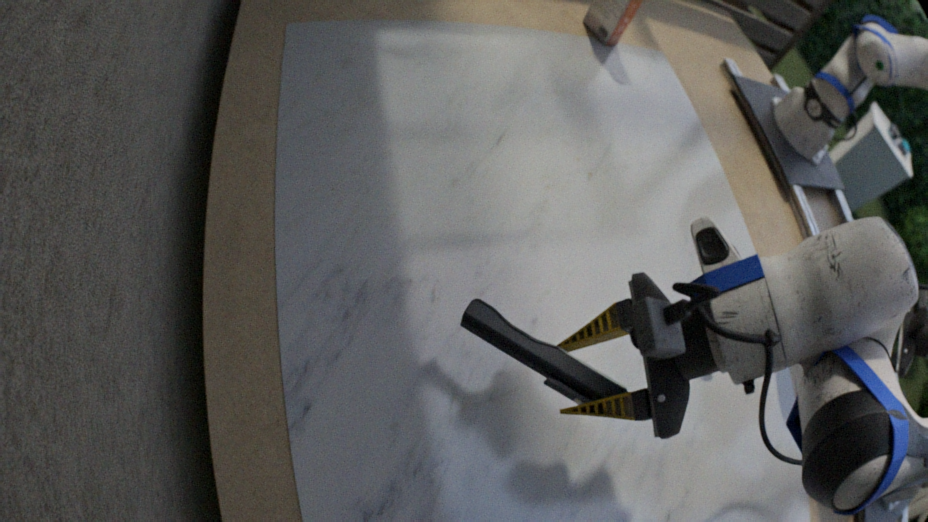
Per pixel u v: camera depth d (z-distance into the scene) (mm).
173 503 432
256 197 572
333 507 453
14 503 148
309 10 725
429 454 498
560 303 604
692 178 755
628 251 660
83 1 251
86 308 313
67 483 223
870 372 230
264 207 569
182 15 551
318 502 451
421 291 570
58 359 253
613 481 526
